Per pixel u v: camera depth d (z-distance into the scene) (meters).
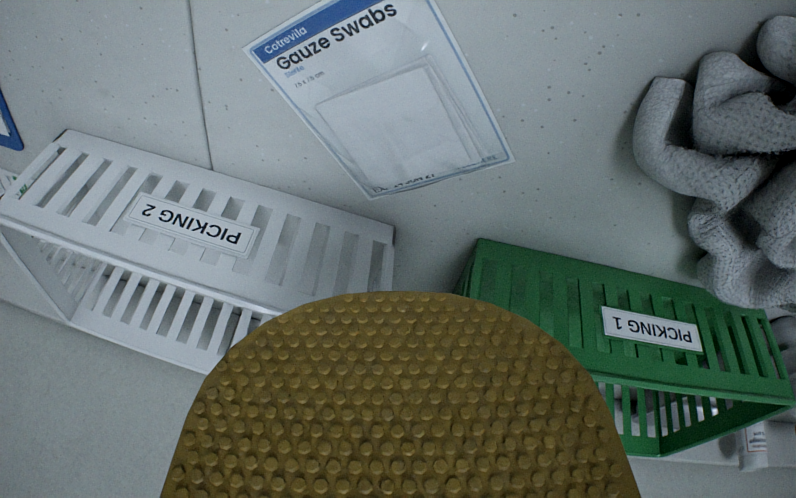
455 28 0.212
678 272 0.330
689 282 0.337
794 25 0.152
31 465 0.417
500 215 0.319
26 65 0.269
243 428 0.090
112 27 0.238
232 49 0.243
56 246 0.506
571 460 0.082
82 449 0.443
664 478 0.534
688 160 0.204
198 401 0.096
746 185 0.196
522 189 0.294
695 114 0.190
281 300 0.287
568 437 0.086
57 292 0.379
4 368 0.467
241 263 0.437
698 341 0.301
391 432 0.090
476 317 0.117
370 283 0.396
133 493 0.431
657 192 0.269
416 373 0.103
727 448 0.548
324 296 0.297
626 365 0.285
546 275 0.361
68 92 0.288
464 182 0.299
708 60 0.182
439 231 0.347
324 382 0.101
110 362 0.506
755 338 0.311
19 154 0.362
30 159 0.365
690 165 0.204
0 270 0.514
